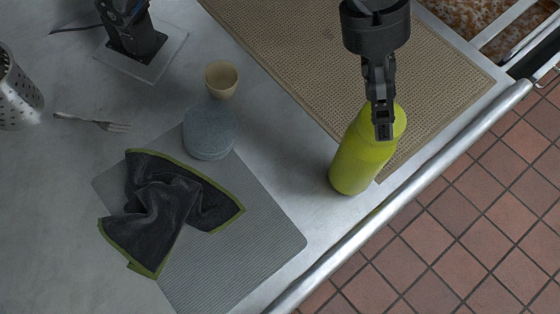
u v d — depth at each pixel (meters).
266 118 0.823
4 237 0.718
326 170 0.785
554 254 1.621
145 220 0.703
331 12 0.927
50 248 0.714
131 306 0.683
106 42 0.866
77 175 0.765
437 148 0.810
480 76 0.874
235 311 0.685
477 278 1.576
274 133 0.811
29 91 0.761
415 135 0.817
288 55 0.880
